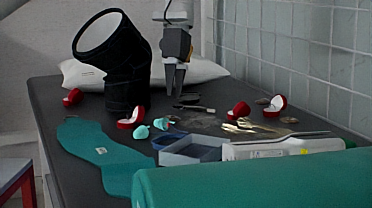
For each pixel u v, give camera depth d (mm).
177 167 739
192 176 707
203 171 722
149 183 687
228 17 2145
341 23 1442
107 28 1421
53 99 1537
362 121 1399
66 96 1571
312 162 758
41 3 2088
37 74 2146
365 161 761
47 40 2128
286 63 1743
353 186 714
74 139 1135
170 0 1285
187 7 1291
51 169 1105
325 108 1556
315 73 1587
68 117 1352
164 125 1225
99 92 1583
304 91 1656
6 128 2155
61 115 1372
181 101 1483
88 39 1404
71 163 1040
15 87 2129
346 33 1425
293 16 1672
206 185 691
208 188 686
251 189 691
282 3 1728
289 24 1700
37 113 1436
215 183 695
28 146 2202
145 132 1164
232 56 2146
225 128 1193
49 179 1856
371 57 1339
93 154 1070
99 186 925
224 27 2036
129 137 1190
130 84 1364
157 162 1038
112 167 970
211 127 1255
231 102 1470
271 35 1820
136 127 1260
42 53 2134
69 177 969
